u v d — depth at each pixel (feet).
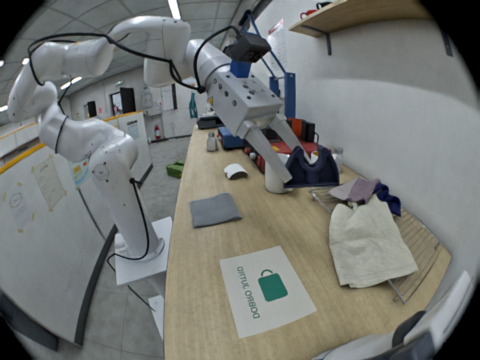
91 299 2.411
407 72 0.691
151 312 2.548
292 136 0.761
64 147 0.722
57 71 0.428
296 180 0.728
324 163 0.637
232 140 2.735
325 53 1.806
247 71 0.705
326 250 0.924
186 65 0.810
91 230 3.360
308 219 1.210
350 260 0.784
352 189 1.364
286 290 0.730
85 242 2.981
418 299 0.355
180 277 0.834
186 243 1.073
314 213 1.265
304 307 0.625
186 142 14.786
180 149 12.825
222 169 2.129
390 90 1.026
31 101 0.394
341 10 0.781
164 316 0.611
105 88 12.348
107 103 13.232
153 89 13.899
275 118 0.783
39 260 1.310
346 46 1.346
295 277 0.794
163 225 1.723
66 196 2.554
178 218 1.312
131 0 2.472
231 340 0.518
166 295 0.723
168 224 1.738
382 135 1.350
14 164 0.973
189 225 1.235
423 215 0.863
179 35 0.572
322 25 1.308
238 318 0.620
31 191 1.443
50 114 0.612
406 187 1.104
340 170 1.968
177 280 0.815
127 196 1.053
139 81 13.107
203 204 1.450
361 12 0.640
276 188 1.528
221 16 5.599
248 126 0.660
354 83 1.529
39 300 0.877
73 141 0.749
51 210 1.980
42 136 0.602
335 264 0.793
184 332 0.546
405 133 1.011
